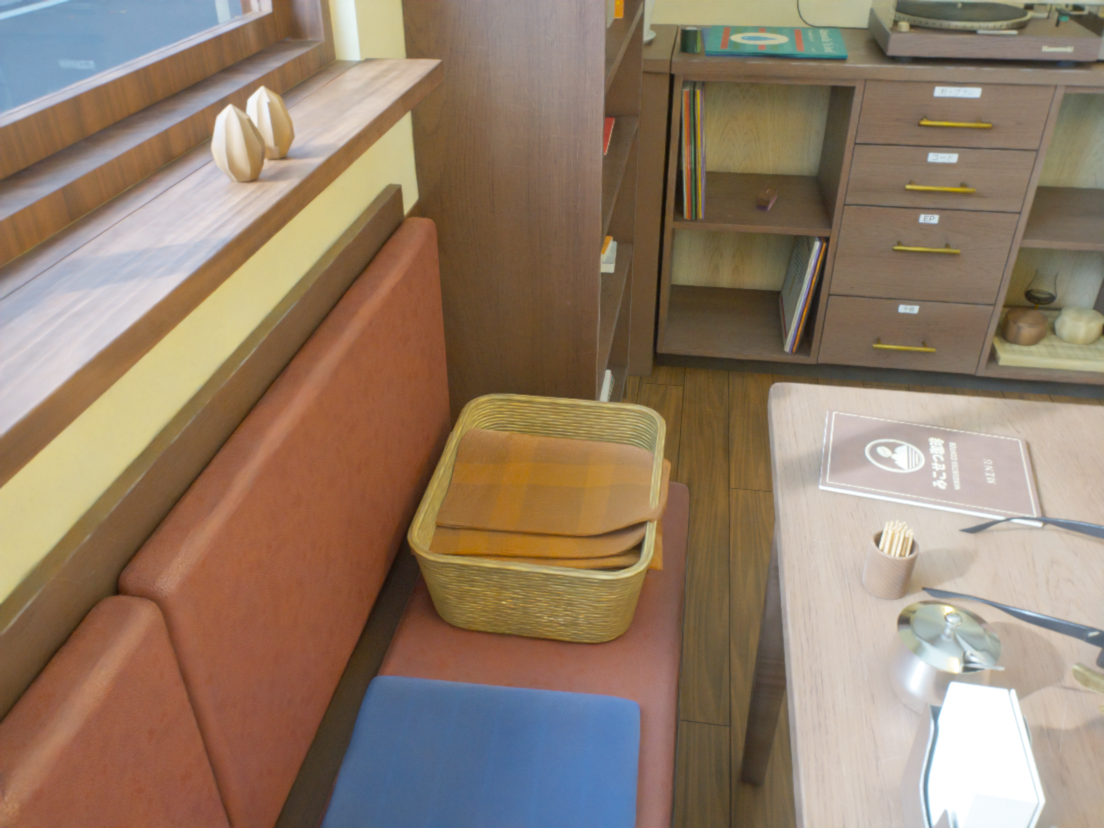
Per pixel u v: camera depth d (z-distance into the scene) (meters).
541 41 1.258
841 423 1.067
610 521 1.167
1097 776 0.681
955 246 2.216
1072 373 2.358
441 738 0.983
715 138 2.573
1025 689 0.750
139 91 0.819
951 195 2.154
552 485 1.233
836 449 1.023
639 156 2.226
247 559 0.777
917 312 2.321
